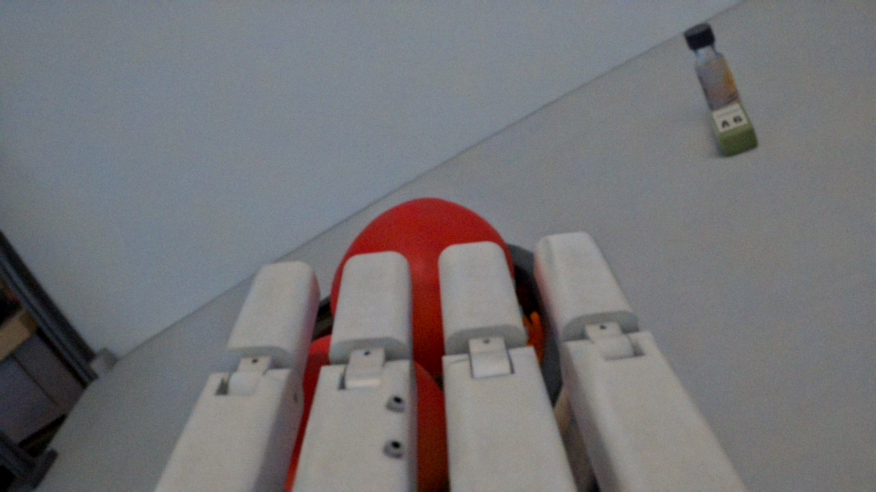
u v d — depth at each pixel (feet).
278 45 1.908
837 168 0.825
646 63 1.879
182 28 1.844
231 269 2.228
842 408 0.495
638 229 1.037
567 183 1.383
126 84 1.898
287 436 0.266
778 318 0.661
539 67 2.011
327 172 2.106
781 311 0.667
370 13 1.893
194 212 2.121
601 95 1.831
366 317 0.317
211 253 2.194
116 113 1.936
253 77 1.944
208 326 1.987
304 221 2.173
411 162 2.116
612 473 0.206
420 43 1.948
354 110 2.024
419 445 0.384
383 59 1.961
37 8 1.728
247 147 2.042
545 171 1.524
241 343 0.304
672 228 0.977
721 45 1.642
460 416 0.238
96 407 1.933
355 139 2.066
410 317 0.343
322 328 0.876
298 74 1.955
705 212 0.959
